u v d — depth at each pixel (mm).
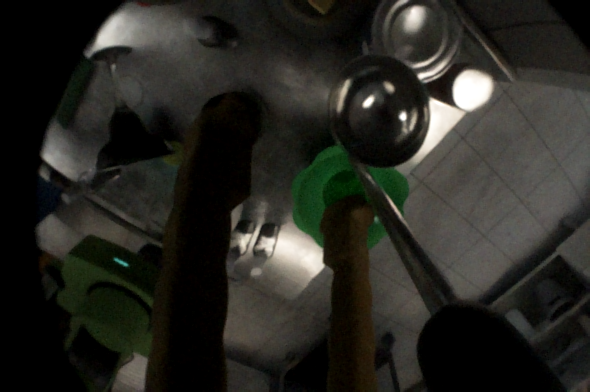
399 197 347
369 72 204
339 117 213
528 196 1504
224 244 73
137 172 438
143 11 317
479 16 311
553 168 1420
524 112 1259
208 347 58
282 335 2005
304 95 395
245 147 95
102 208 488
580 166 1419
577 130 1308
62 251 1539
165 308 56
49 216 1403
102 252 619
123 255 650
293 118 411
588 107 1242
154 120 397
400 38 267
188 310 57
